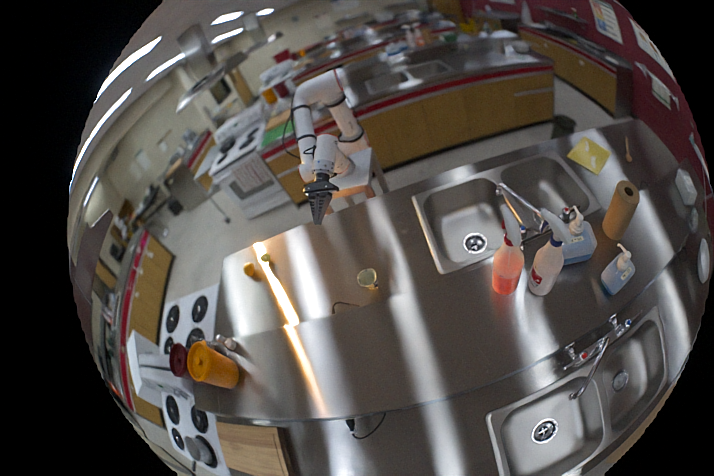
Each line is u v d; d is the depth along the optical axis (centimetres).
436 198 132.0
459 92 230.6
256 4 276.0
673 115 122.4
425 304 81.8
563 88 319.9
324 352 80.6
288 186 274.7
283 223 296.5
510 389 69.0
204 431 76.6
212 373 68.4
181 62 314.8
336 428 75.3
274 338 88.4
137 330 202.2
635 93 202.0
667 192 67.5
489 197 132.4
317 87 103.4
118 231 415.1
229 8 191.7
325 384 73.6
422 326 77.7
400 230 121.4
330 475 62.1
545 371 68.2
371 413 66.3
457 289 81.6
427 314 79.6
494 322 71.6
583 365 63.1
